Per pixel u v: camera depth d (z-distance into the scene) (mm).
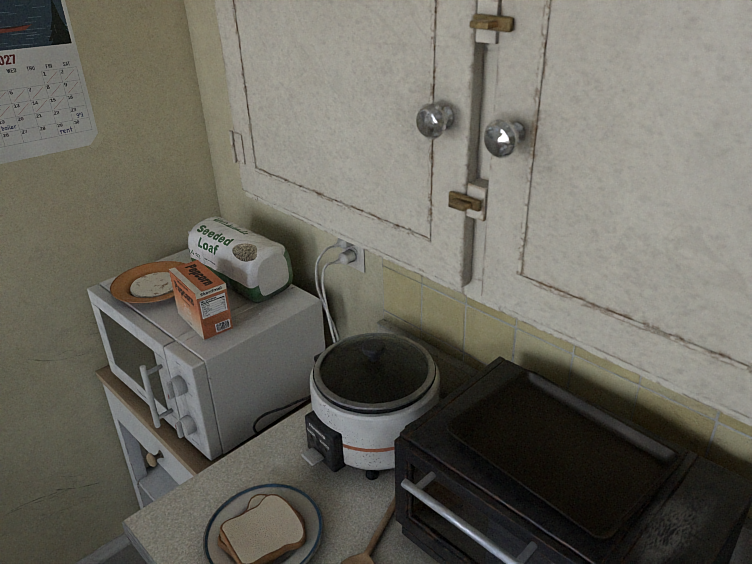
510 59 549
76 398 1637
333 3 678
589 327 594
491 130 552
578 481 834
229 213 1711
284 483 1119
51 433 1622
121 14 1394
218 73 1491
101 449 1744
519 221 607
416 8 602
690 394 569
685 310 520
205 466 1337
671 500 808
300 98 779
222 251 1397
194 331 1310
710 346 516
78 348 1592
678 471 849
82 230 1495
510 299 653
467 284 708
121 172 1513
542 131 553
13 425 1545
